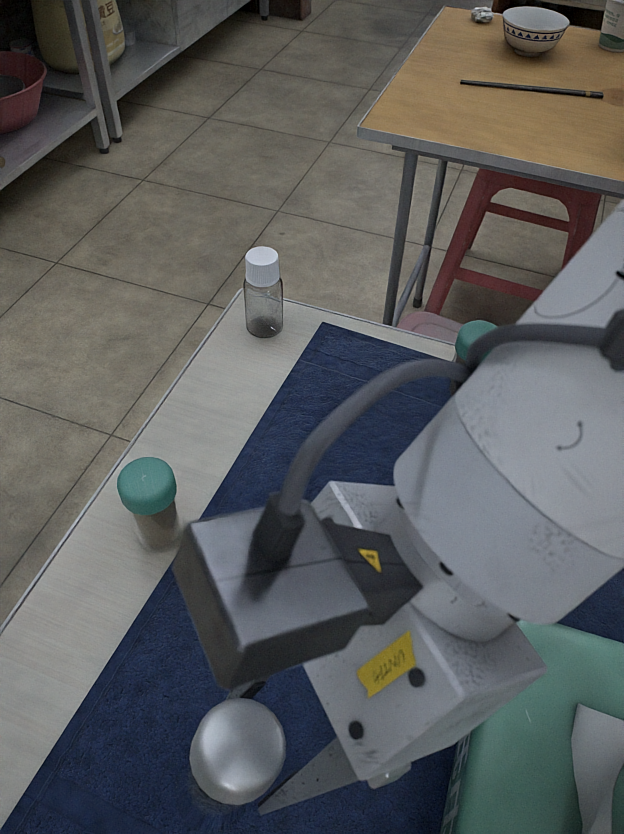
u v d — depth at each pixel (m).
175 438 0.598
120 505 0.550
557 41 1.162
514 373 0.194
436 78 1.117
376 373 0.651
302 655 0.182
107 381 1.618
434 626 0.220
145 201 2.140
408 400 0.629
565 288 0.190
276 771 0.284
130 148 2.364
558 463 0.182
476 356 0.220
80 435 1.507
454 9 1.345
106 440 1.499
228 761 0.279
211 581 0.173
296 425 0.605
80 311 1.783
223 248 1.982
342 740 0.233
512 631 0.246
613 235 0.181
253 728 0.292
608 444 0.175
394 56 2.964
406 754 0.228
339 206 2.146
